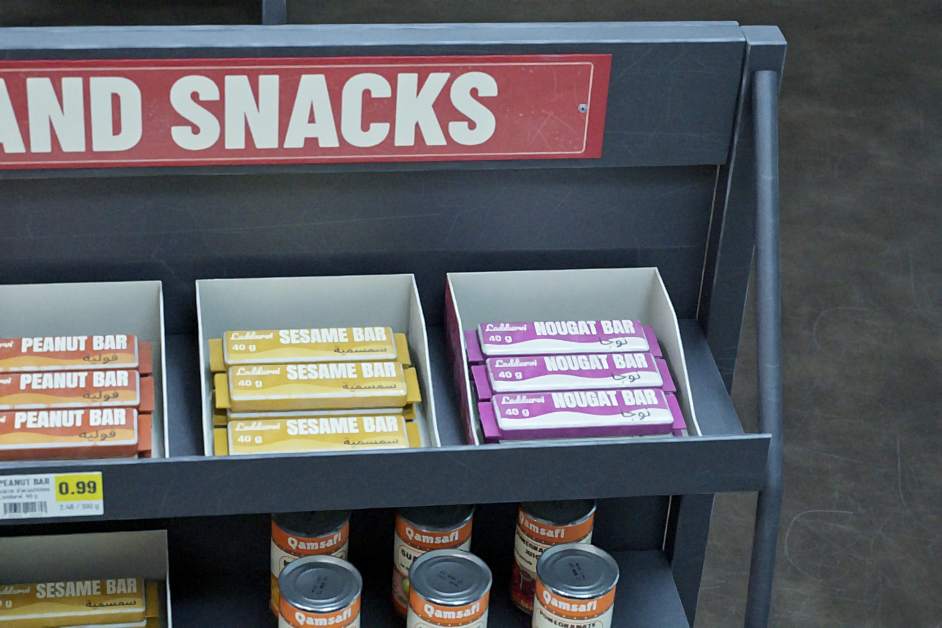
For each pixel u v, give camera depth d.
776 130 1.321
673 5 4.143
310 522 1.433
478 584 1.391
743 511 2.850
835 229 3.476
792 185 3.588
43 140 1.281
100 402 1.282
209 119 1.289
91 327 1.369
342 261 1.387
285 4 4.040
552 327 1.378
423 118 1.311
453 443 1.319
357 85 1.291
